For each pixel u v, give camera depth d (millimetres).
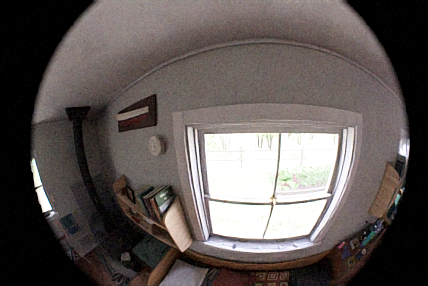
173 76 497
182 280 423
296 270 402
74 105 355
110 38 128
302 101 353
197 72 458
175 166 587
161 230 655
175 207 566
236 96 432
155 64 481
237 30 293
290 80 351
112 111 776
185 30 272
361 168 255
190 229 684
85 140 859
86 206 628
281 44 317
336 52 197
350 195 294
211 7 164
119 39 167
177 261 692
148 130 610
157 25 197
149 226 693
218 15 207
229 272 572
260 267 556
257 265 557
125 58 309
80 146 554
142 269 542
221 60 416
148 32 216
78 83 199
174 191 632
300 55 303
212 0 131
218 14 201
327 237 360
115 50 213
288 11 123
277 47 329
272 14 166
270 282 365
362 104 207
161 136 582
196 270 591
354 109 245
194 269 602
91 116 930
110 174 1088
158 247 801
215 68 432
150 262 537
